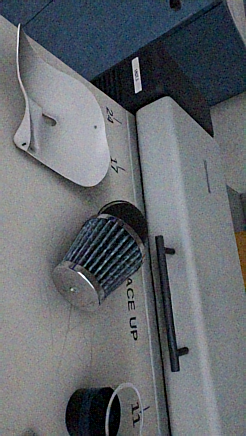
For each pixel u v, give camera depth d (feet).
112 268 1.147
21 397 1.005
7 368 0.988
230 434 1.473
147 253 1.800
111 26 3.524
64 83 1.433
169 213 1.696
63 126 1.422
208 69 3.590
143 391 1.495
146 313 1.668
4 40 1.285
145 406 1.483
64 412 1.120
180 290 1.590
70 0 4.046
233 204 3.464
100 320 1.367
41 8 4.413
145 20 3.240
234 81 3.827
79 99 1.465
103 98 1.790
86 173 1.399
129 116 1.991
